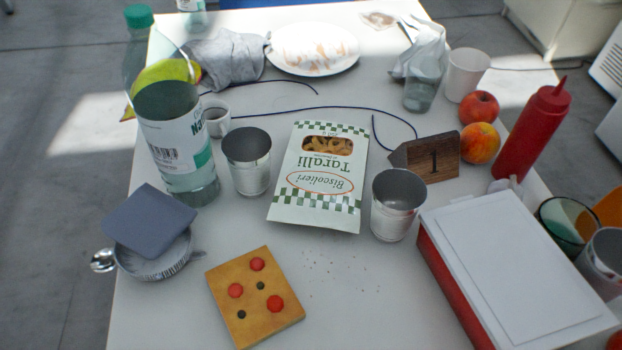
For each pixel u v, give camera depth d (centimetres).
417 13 108.6
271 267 57.9
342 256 61.7
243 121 80.5
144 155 74.2
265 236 63.7
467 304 51.8
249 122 80.4
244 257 59.2
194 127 54.5
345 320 55.4
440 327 55.1
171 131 52.7
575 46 219.6
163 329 54.3
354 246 62.8
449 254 53.8
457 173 71.7
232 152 65.7
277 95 85.9
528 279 51.5
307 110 83.0
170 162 57.0
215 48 91.5
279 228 64.7
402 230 59.2
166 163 57.3
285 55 94.4
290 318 53.5
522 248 54.4
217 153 74.9
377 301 57.2
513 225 56.7
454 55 82.6
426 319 55.7
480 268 52.4
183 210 59.7
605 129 176.1
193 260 60.8
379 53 96.4
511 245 54.6
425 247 59.9
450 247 54.4
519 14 236.1
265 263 58.3
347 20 105.8
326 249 62.4
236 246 62.5
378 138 78.1
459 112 79.2
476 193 69.9
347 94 86.5
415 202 60.2
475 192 70.1
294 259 61.2
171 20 104.1
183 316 55.4
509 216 57.7
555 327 47.7
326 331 54.4
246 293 55.3
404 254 62.1
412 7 110.6
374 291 58.2
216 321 55.0
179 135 53.6
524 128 62.6
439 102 85.3
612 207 72.6
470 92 82.9
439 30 95.6
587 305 49.5
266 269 57.6
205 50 89.5
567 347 53.8
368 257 61.6
